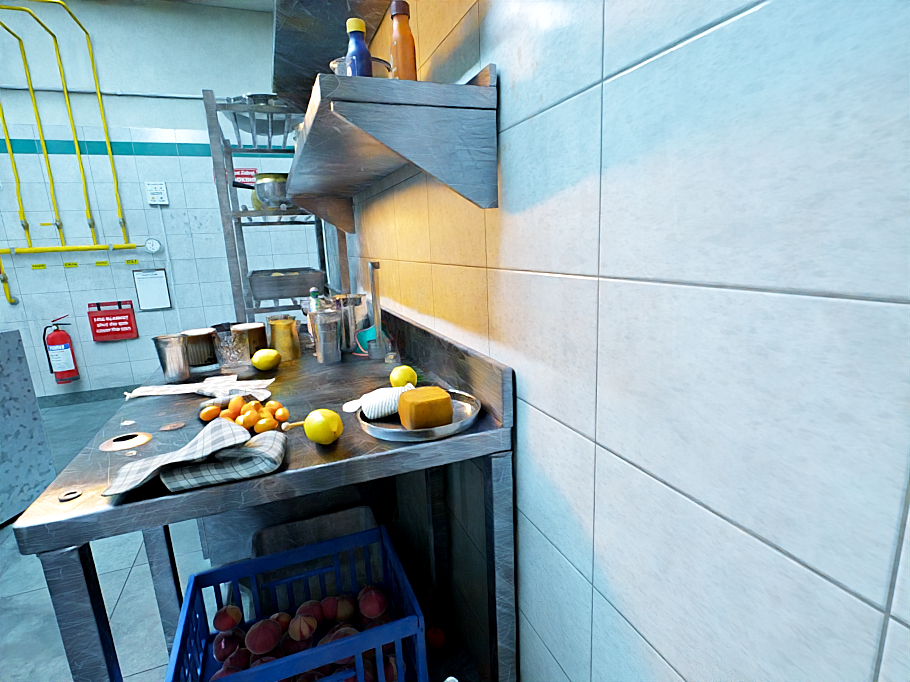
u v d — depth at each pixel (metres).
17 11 3.307
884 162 0.280
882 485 0.302
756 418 0.377
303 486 0.663
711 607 0.443
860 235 0.296
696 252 0.411
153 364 4.011
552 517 0.703
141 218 3.788
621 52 0.463
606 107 0.492
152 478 0.652
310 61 1.434
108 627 0.634
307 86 1.655
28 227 3.490
